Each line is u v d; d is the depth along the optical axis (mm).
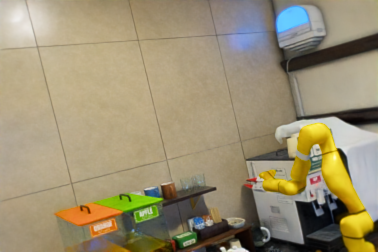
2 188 1909
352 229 1493
